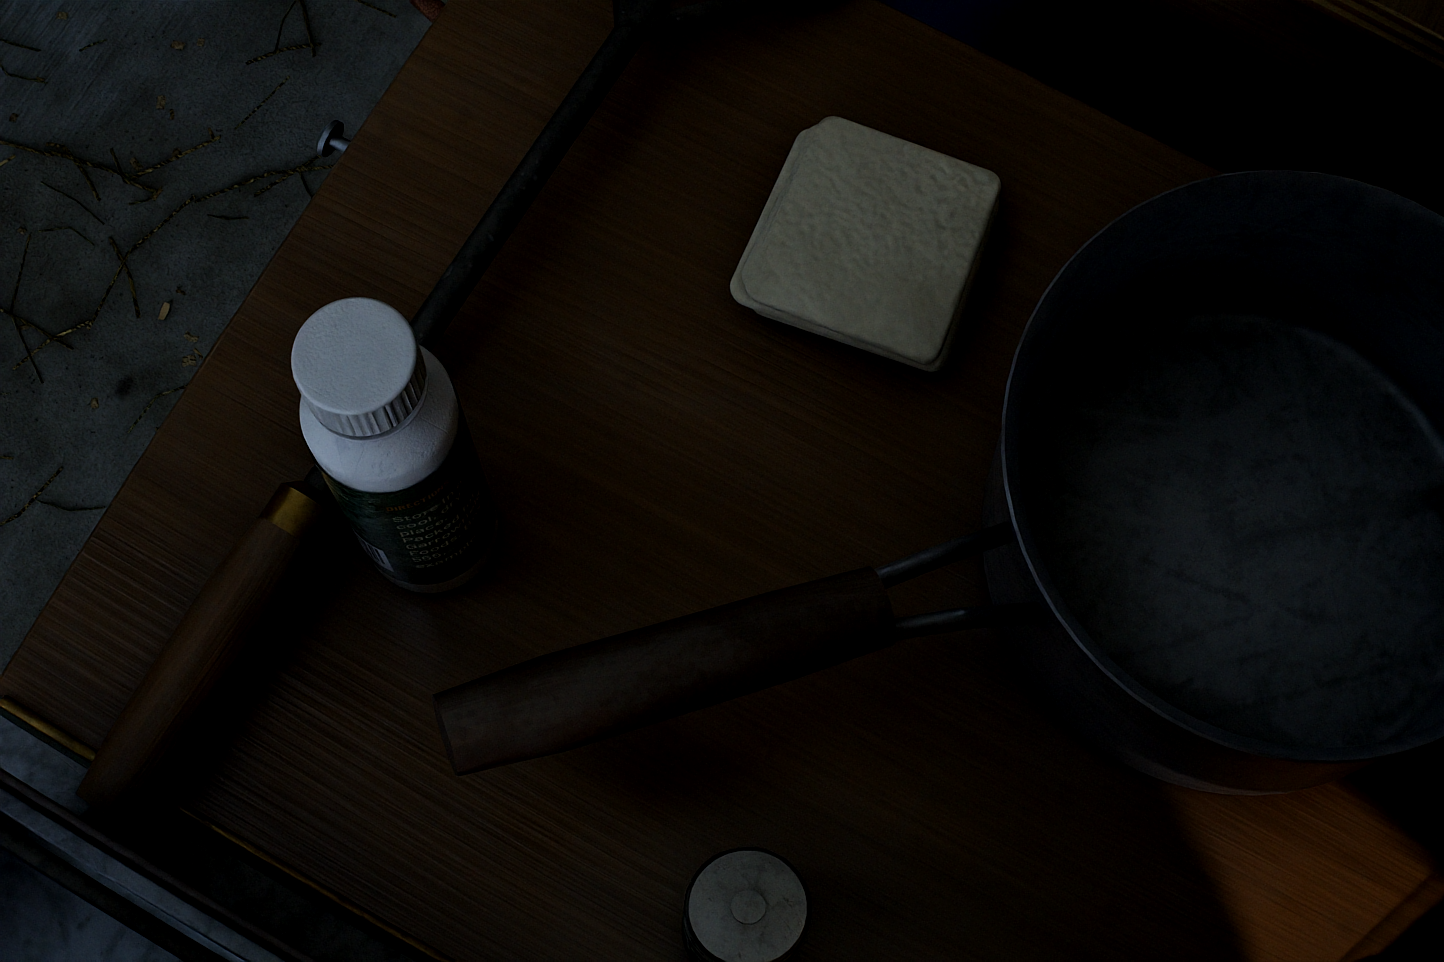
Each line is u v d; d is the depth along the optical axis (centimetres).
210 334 158.6
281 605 66.6
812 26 74.8
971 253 70.3
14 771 66.9
